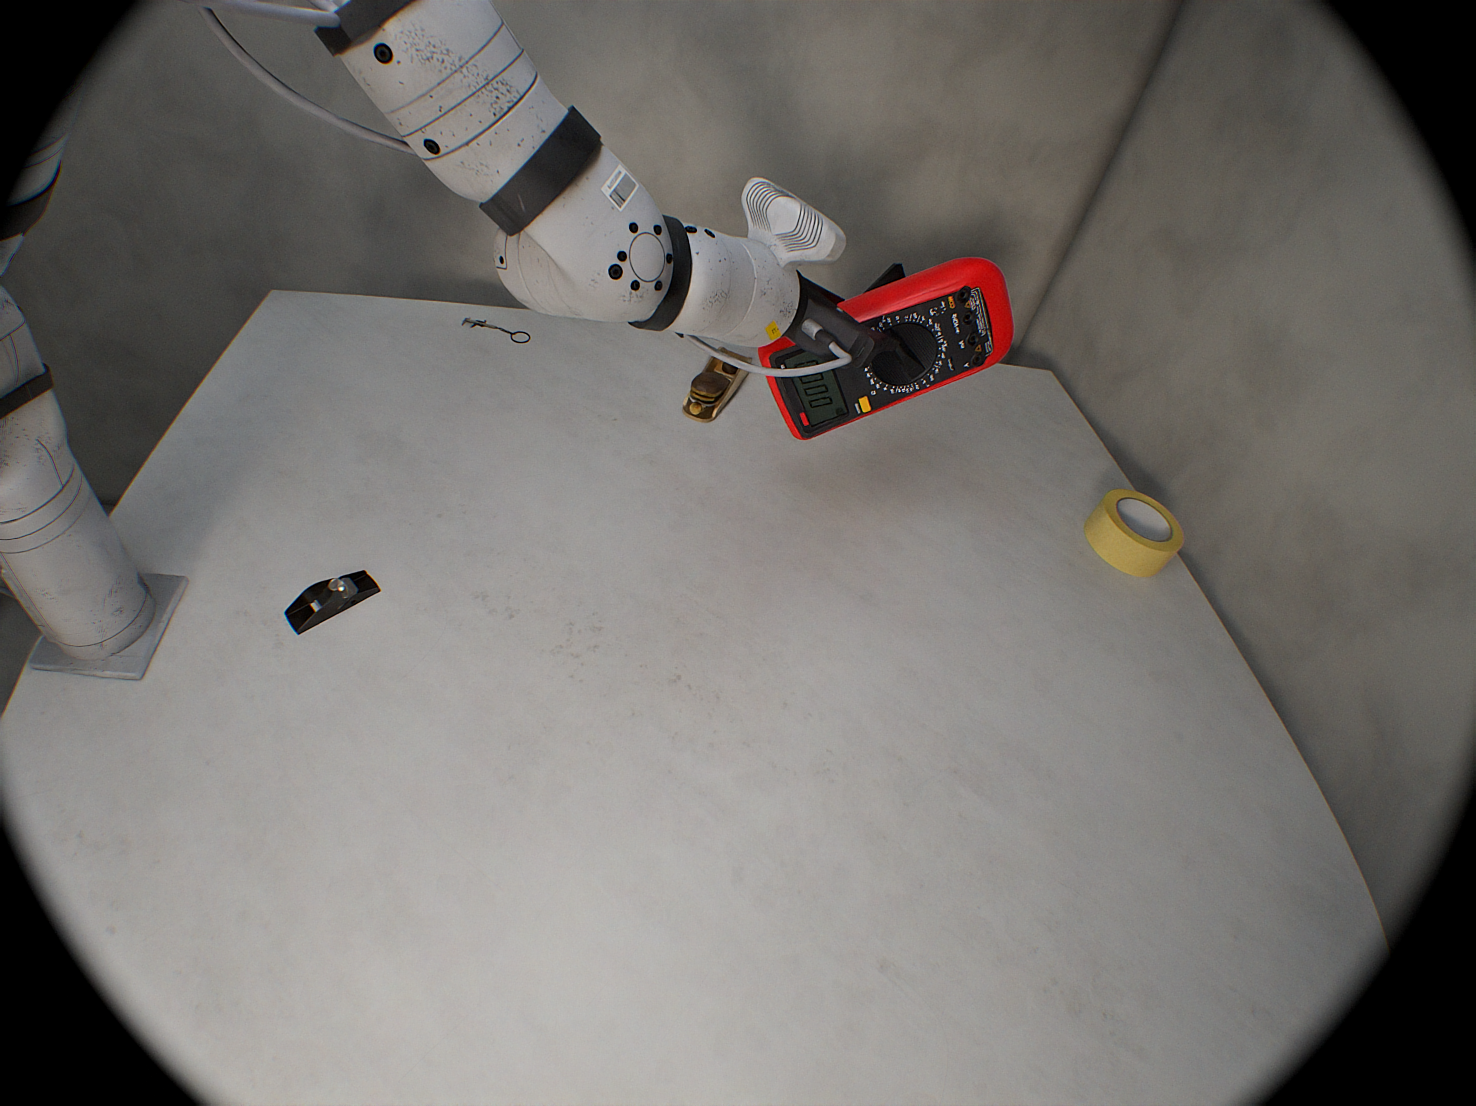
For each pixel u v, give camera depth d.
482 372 0.911
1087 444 1.063
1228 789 0.655
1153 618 0.813
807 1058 0.442
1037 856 0.576
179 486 0.683
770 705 0.637
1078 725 0.682
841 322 0.518
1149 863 0.586
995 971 0.502
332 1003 0.410
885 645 0.711
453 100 0.275
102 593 0.498
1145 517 0.903
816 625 0.713
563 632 0.652
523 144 0.300
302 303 0.953
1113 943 0.530
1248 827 0.626
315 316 0.936
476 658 0.616
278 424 0.775
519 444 0.825
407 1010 0.419
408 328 0.952
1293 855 0.610
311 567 0.648
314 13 0.227
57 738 0.479
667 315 0.422
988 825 0.590
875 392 0.686
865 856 0.553
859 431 0.972
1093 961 0.517
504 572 0.688
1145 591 0.845
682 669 0.647
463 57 0.266
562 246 0.327
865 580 0.771
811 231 0.457
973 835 0.581
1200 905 0.562
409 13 0.248
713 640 0.677
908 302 0.629
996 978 0.499
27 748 0.464
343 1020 0.405
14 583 0.454
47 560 0.445
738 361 0.481
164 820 0.463
